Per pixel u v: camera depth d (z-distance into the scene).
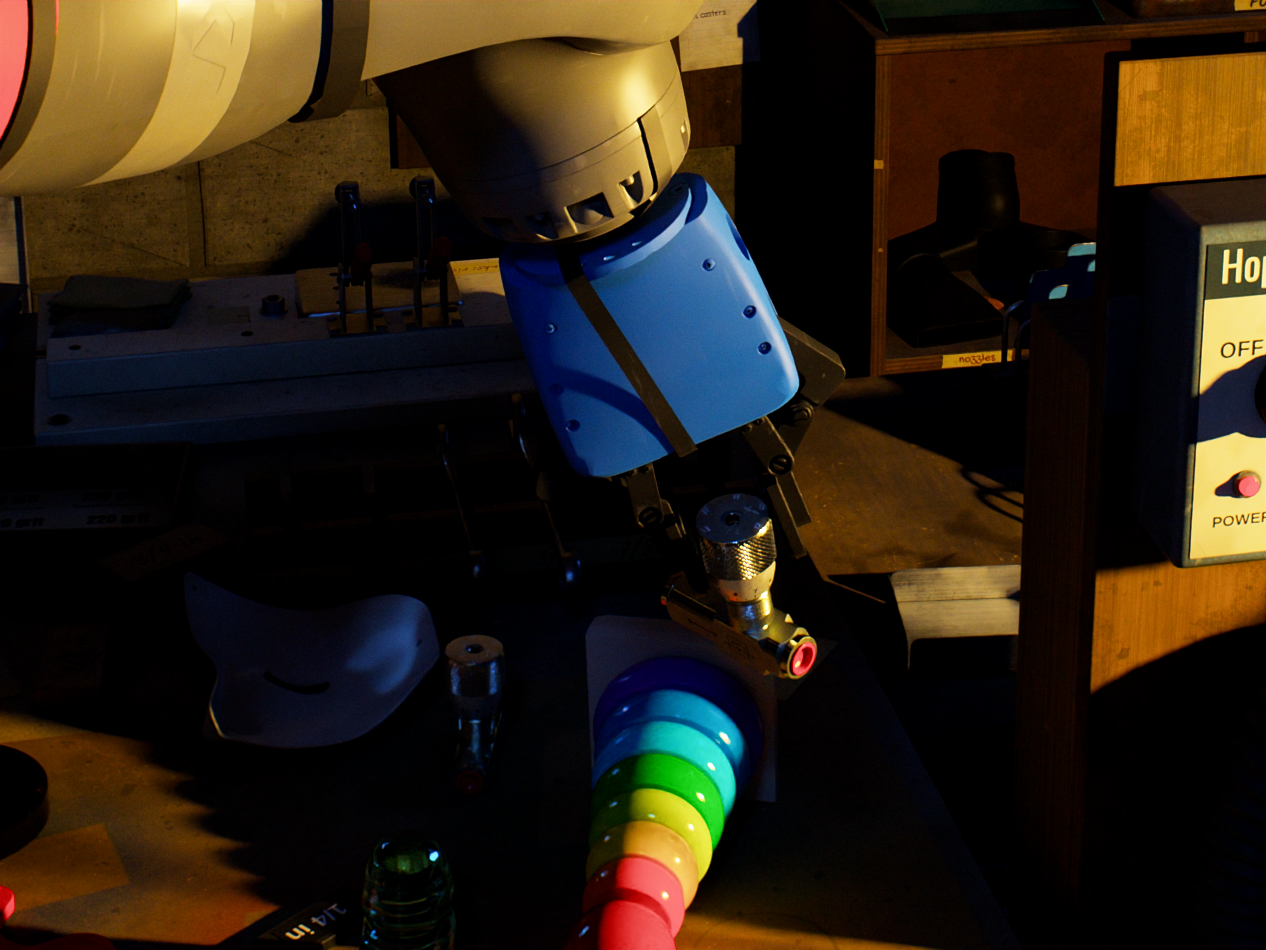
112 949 1.302
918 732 1.734
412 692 1.484
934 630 1.858
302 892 1.370
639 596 1.671
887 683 1.792
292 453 1.862
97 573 1.617
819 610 1.655
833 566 1.949
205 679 1.572
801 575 1.698
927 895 1.371
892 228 3.470
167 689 1.561
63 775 1.471
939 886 1.378
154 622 1.615
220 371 1.920
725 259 1.074
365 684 1.549
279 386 1.920
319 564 1.640
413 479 1.718
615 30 0.956
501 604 1.660
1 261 3.162
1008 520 2.018
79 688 1.537
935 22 3.044
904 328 3.210
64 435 1.847
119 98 0.806
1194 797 1.364
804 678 1.576
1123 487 1.305
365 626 1.591
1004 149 3.475
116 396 1.902
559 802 1.451
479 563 1.609
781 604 1.662
